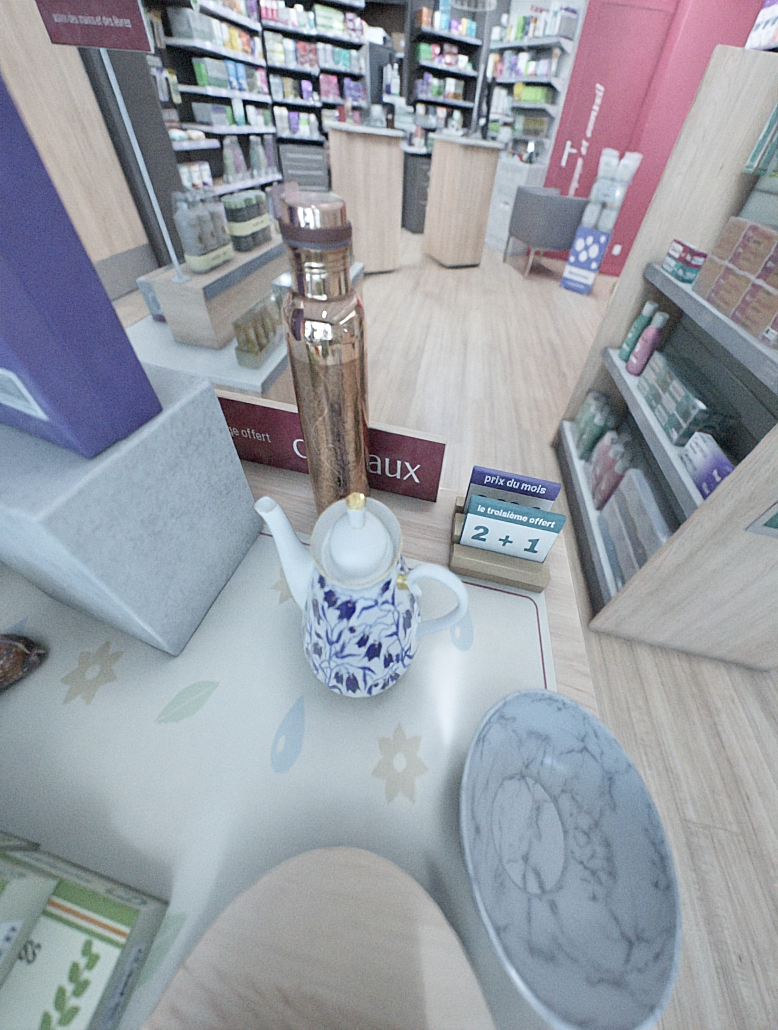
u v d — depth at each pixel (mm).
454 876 208
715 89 960
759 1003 672
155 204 922
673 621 1053
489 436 1877
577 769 227
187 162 3008
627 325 1406
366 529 198
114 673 264
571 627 323
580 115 3865
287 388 1252
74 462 184
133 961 166
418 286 3470
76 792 217
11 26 1801
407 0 3810
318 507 341
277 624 301
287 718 255
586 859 206
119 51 2190
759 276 814
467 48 4295
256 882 168
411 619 248
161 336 1190
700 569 881
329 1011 145
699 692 1073
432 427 1885
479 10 4042
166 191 2682
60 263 151
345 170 2988
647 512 1007
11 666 245
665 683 1083
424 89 4135
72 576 206
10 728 235
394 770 240
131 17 694
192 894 194
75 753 230
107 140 2387
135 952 167
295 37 3585
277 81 3510
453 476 1638
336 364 232
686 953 711
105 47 732
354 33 3547
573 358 2655
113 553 201
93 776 223
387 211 3268
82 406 174
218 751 239
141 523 216
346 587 188
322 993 148
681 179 1095
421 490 403
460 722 263
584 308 3497
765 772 942
